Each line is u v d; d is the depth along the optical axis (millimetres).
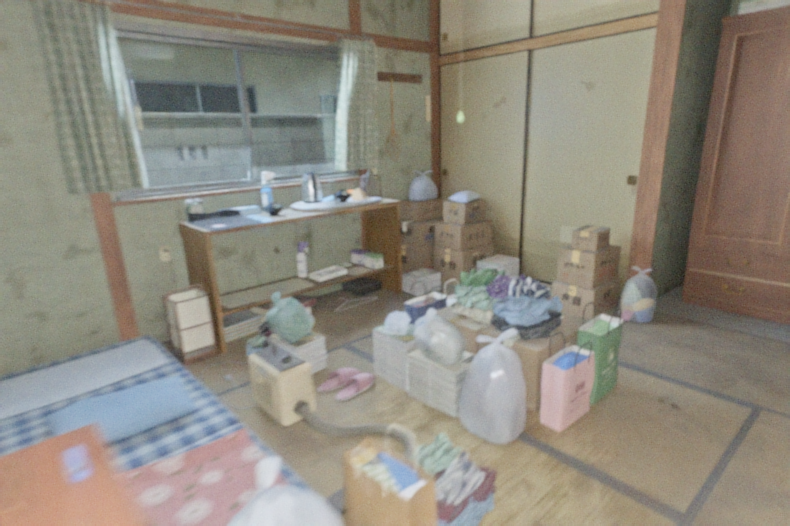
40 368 2465
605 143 3229
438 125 4236
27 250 2432
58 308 2566
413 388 2216
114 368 2418
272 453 1745
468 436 1939
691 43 2927
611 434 1927
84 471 746
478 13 3721
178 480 1609
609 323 2064
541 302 2187
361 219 3838
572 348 2092
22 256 2423
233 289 3214
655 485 1652
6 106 2281
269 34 3062
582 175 3394
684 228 3515
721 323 2955
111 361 2496
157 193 2783
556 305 2226
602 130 3226
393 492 1224
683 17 2724
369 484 1289
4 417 2029
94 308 2678
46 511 696
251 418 2117
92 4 2348
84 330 2666
